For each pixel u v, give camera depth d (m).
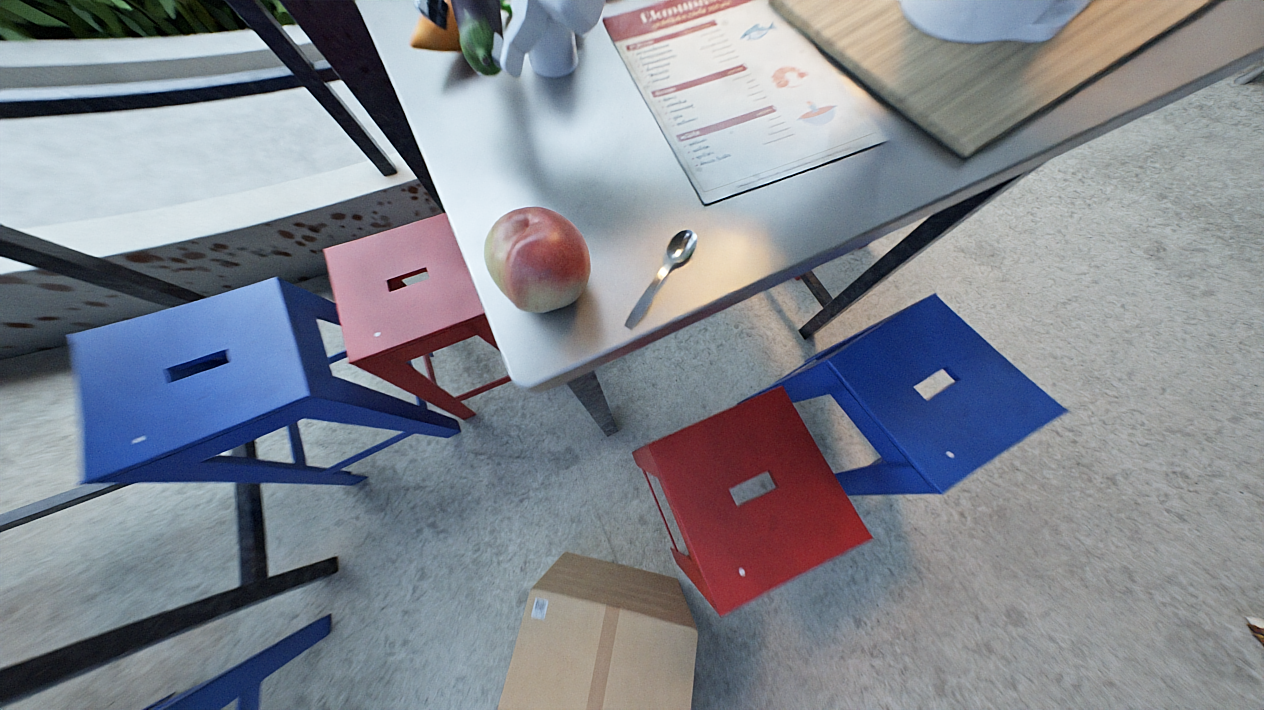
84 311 1.024
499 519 0.932
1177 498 0.969
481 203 0.342
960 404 0.582
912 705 0.820
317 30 0.638
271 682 0.834
